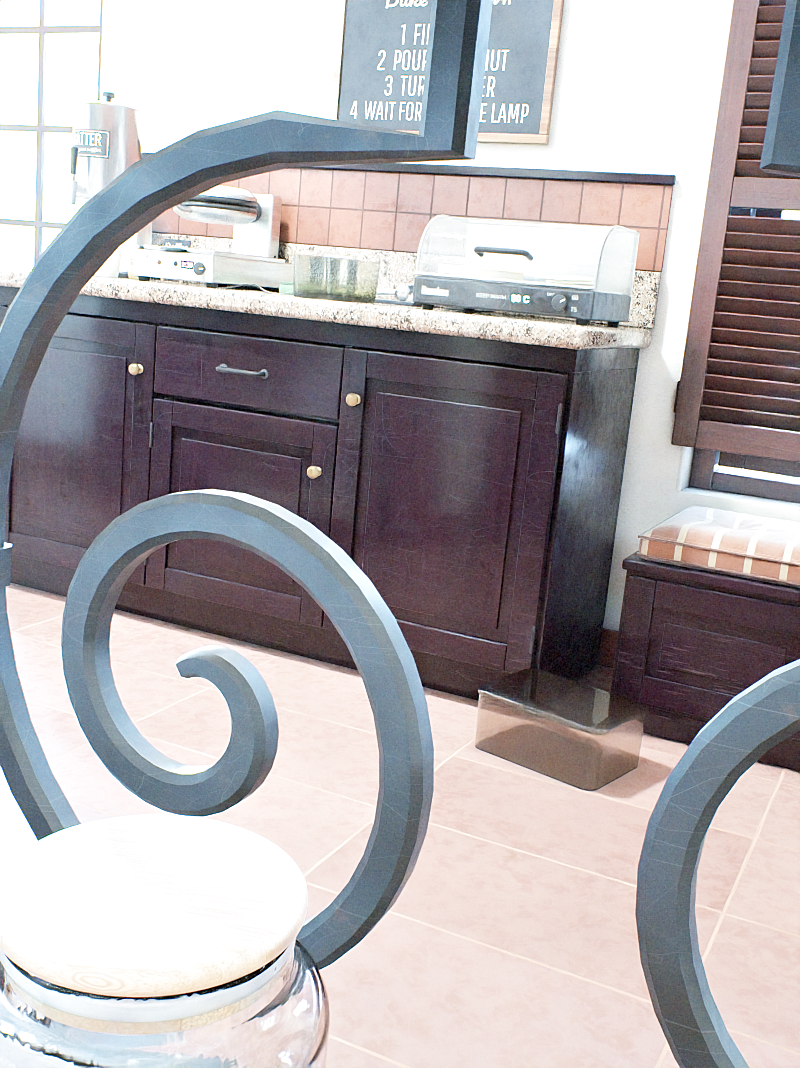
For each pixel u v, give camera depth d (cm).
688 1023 38.6
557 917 179.4
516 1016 153.6
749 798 230.8
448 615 265.2
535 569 253.6
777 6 262.3
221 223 307.0
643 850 38.7
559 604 265.5
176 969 29.3
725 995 162.8
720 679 249.1
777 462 293.5
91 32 368.1
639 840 208.0
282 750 233.0
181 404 289.1
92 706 48.4
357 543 273.6
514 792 223.3
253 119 41.0
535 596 254.5
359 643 42.1
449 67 37.3
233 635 300.6
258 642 297.4
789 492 290.4
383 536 269.7
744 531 258.3
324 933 44.8
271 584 286.3
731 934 179.1
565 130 291.6
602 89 286.0
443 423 258.5
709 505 289.8
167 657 282.0
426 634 268.1
